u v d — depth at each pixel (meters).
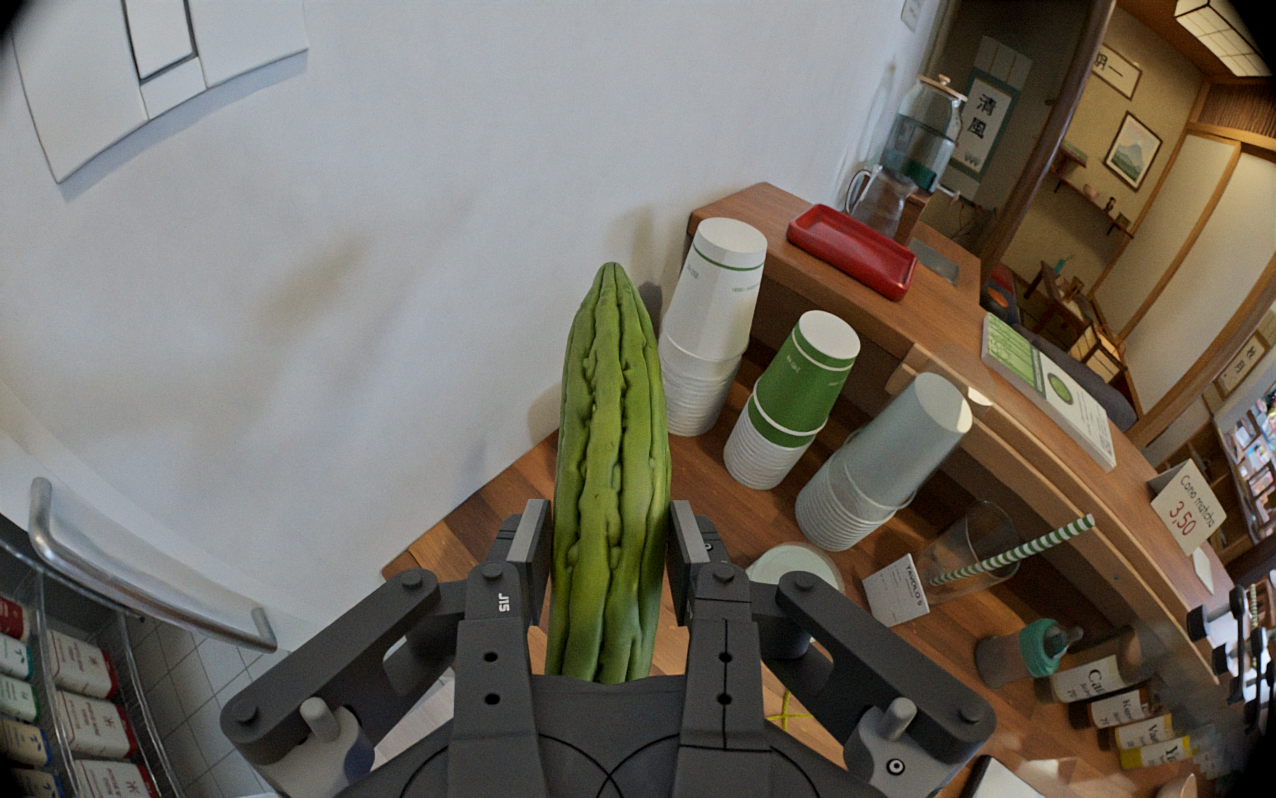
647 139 0.304
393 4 0.114
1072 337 1.825
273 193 0.131
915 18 0.588
